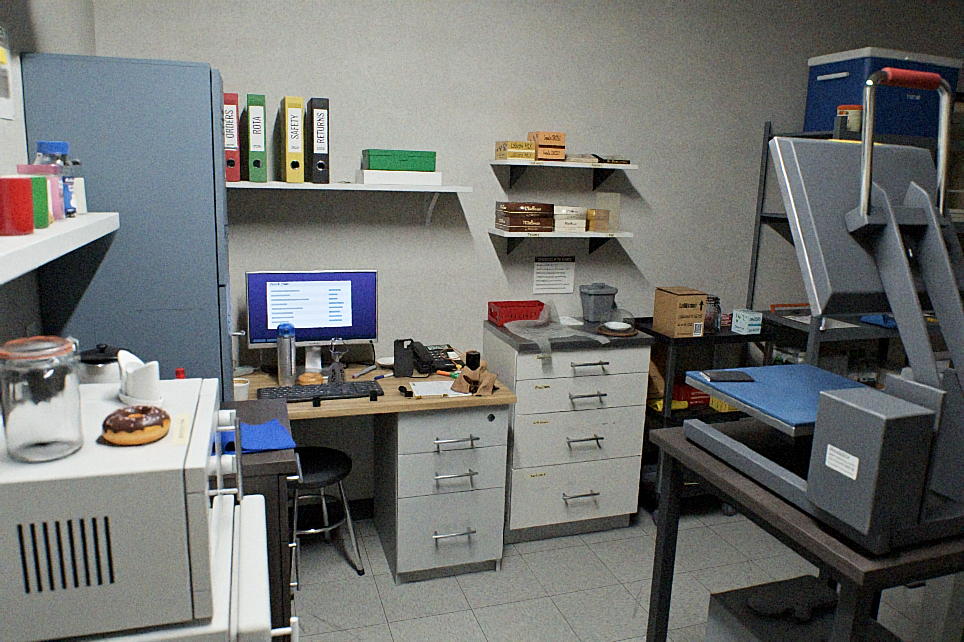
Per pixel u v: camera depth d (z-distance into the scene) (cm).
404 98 283.3
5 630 98.1
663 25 311.9
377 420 291.4
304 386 253.8
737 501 155.4
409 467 253.5
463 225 301.5
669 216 331.9
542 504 291.0
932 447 121.3
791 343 370.1
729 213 342.0
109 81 170.0
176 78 174.5
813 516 136.9
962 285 139.6
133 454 104.8
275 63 265.8
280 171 274.1
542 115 302.7
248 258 276.8
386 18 275.0
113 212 176.0
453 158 294.4
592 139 312.1
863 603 123.5
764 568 283.0
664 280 338.0
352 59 274.1
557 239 316.4
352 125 279.1
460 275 305.5
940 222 136.0
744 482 151.9
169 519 102.3
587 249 322.0
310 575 268.5
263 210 275.0
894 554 121.2
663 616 187.8
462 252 303.7
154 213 179.0
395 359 274.3
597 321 316.2
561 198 313.1
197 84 176.2
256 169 246.1
